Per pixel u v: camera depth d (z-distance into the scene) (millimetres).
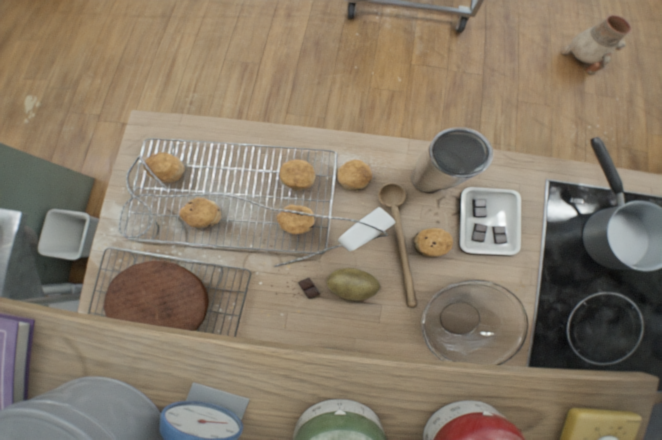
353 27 1829
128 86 1762
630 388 306
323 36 1818
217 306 721
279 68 1784
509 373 310
